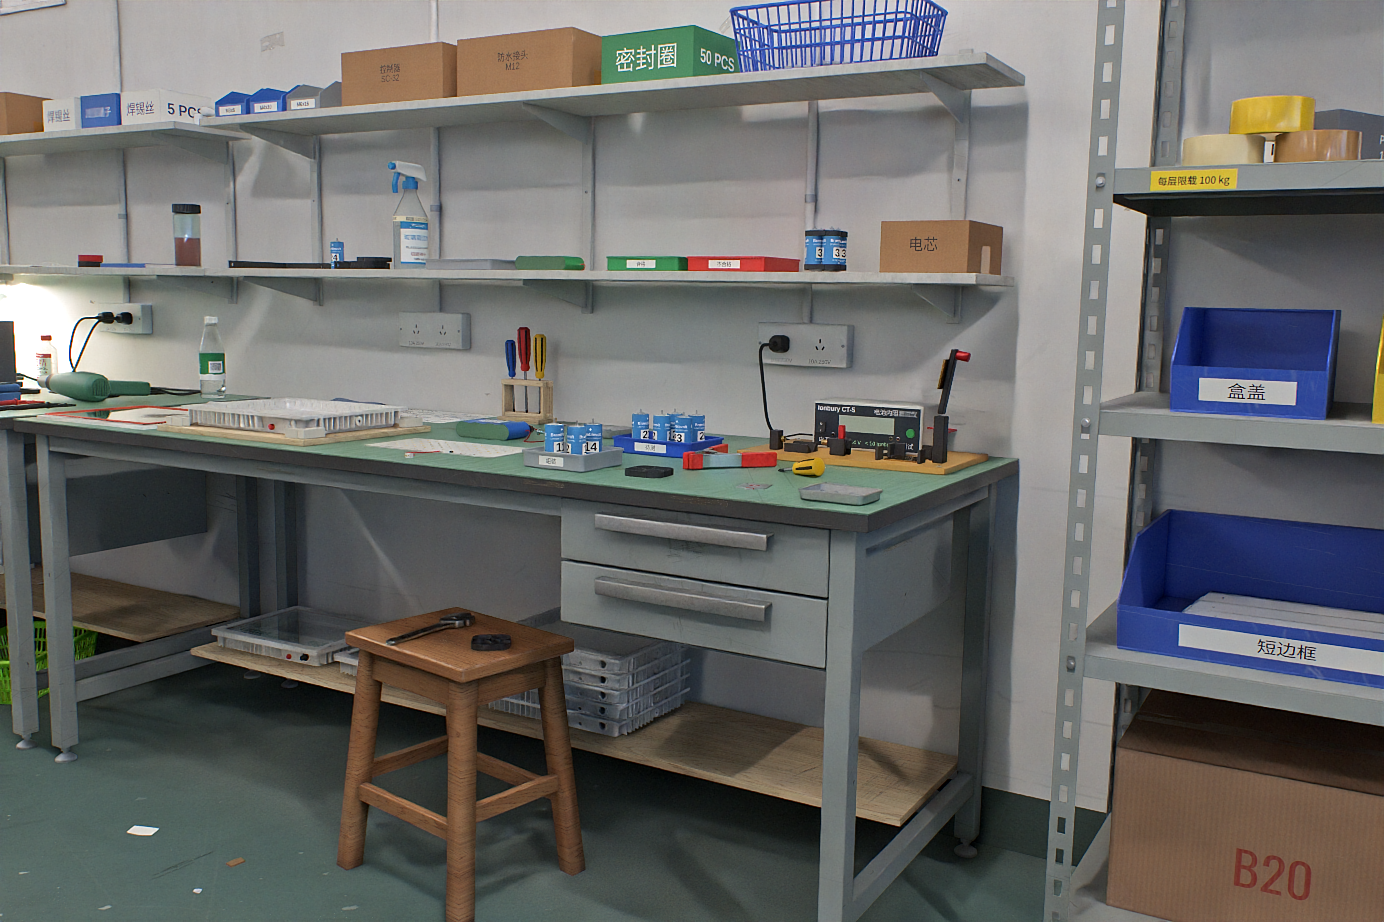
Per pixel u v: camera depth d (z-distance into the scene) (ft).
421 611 10.299
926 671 8.075
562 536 6.493
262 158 10.684
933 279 6.879
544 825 8.155
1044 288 7.431
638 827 8.153
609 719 8.062
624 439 7.442
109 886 7.206
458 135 9.570
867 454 7.327
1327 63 6.558
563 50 8.017
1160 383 7.153
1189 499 7.140
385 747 9.500
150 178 11.456
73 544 9.637
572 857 7.444
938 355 7.809
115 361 12.002
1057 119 7.289
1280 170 5.270
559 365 9.313
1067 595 5.911
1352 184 5.141
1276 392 5.507
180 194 11.269
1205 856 5.998
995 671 7.838
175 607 11.192
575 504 6.428
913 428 7.303
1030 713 7.752
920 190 7.755
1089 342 5.735
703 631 6.112
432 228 9.708
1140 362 7.111
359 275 9.074
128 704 10.365
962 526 7.848
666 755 7.801
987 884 7.447
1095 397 5.748
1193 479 7.117
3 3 12.267
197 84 11.000
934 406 7.428
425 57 8.603
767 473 6.717
